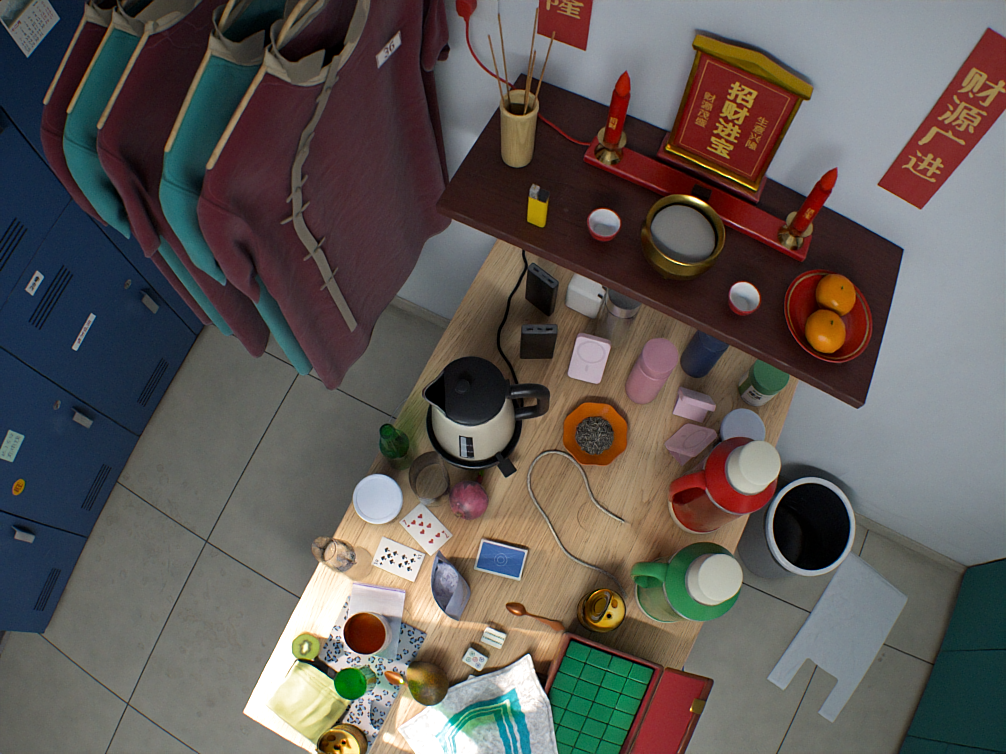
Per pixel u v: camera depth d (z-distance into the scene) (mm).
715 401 1485
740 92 860
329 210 989
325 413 2238
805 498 1999
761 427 1357
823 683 1981
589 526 1407
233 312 1198
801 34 773
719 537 1399
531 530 1404
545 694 1216
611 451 1441
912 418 1431
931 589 2063
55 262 1451
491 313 1540
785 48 807
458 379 1261
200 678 1975
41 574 1814
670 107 1014
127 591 2049
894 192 919
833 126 880
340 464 2189
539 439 1459
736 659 2013
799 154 963
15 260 1319
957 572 2074
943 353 1177
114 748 1885
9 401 1465
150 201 860
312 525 2131
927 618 2034
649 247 936
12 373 1444
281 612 2048
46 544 1799
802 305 969
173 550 2096
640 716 1208
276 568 2089
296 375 2274
